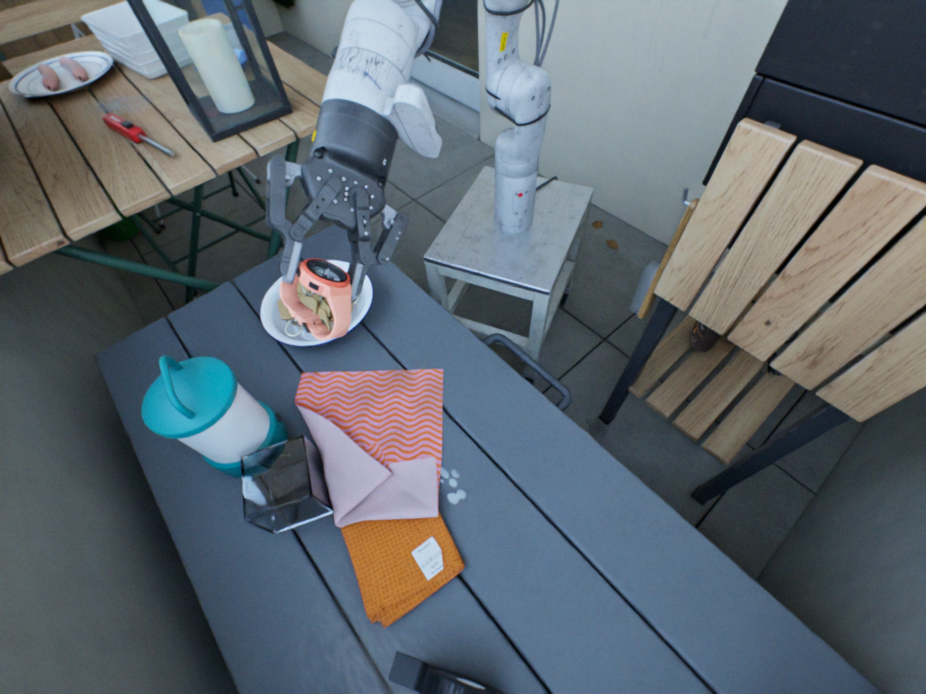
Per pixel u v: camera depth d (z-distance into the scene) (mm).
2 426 491
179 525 529
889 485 777
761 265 520
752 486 1043
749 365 987
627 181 1495
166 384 421
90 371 803
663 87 1221
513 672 429
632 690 415
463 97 2133
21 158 721
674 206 1413
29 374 613
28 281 830
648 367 1000
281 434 570
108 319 1119
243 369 656
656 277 723
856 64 385
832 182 421
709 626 441
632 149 1409
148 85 853
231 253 1634
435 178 1831
